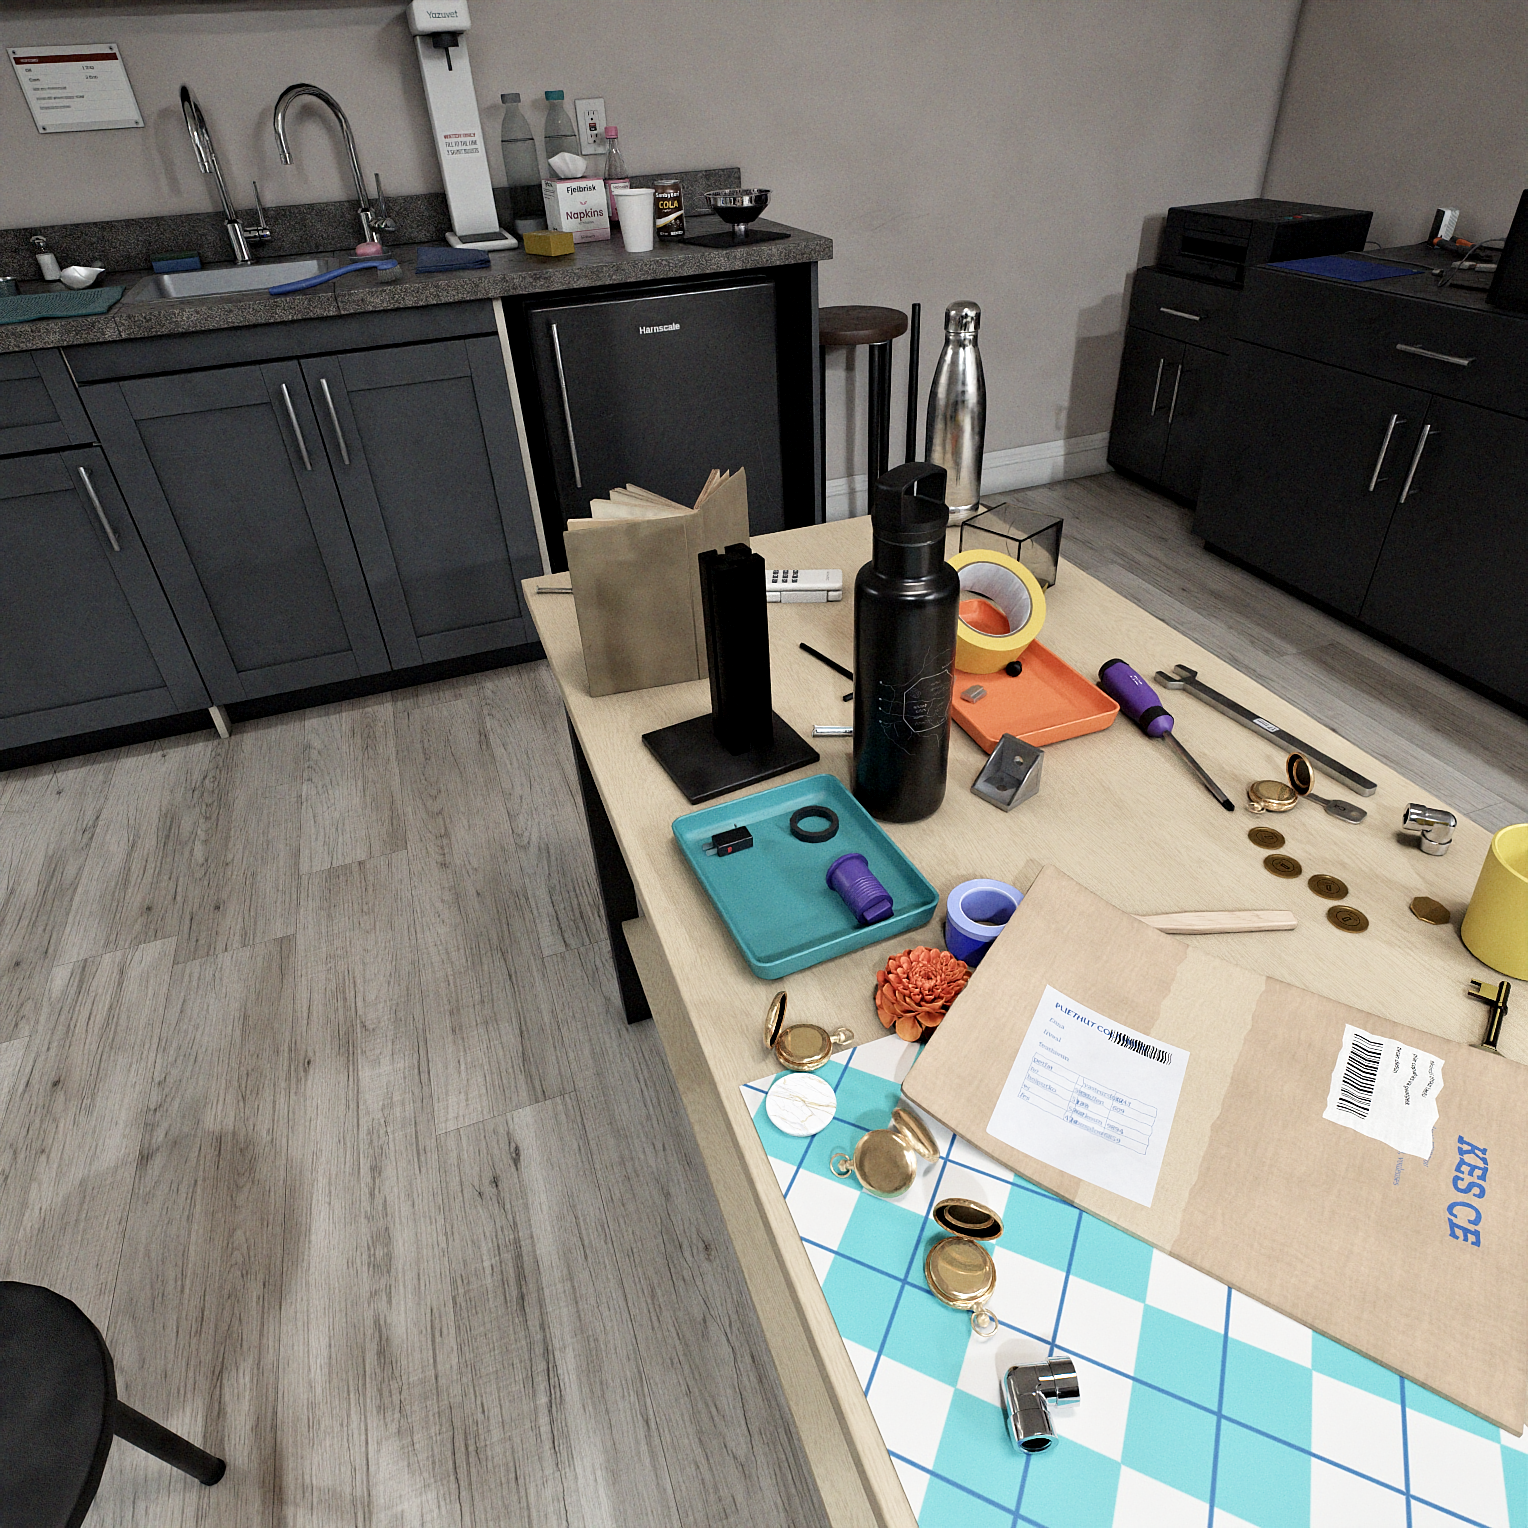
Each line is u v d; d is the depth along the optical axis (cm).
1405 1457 41.2
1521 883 58.3
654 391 219.8
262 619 217.6
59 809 210.0
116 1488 106.9
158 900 184.7
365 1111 144.6
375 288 189.4
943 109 265.7
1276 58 289.8
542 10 225.0
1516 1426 41.5
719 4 236.0
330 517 210.4
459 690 243.1
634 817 79.0
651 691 94.8
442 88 214.7
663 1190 132.3
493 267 203.0
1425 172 261.9
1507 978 61.6
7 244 213.5
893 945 66.3
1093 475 344.1
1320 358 231.9
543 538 231.0
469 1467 107.0
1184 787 78.9
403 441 208.2
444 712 235.0
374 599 222.9
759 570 75.7
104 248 219.5
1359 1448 41.5
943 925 67.6
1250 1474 40.9
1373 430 223.4
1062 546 296.5
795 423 250.1
